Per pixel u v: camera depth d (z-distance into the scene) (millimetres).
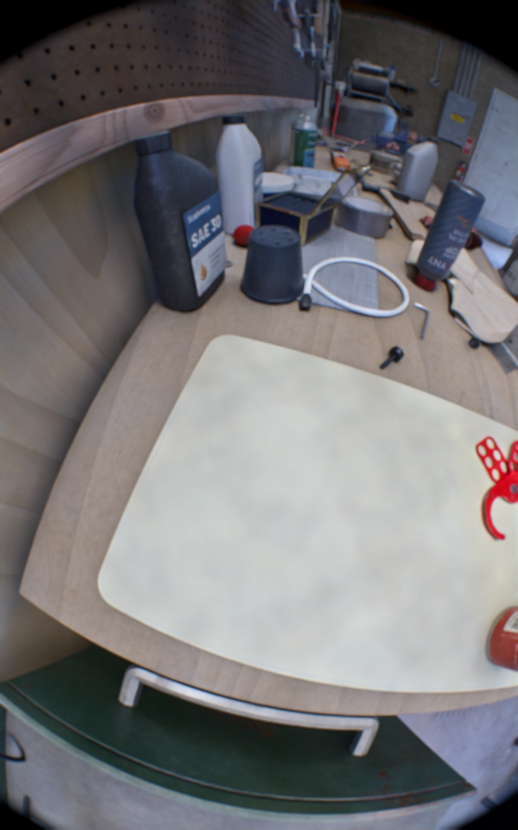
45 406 225
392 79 1134
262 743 176
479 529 210
